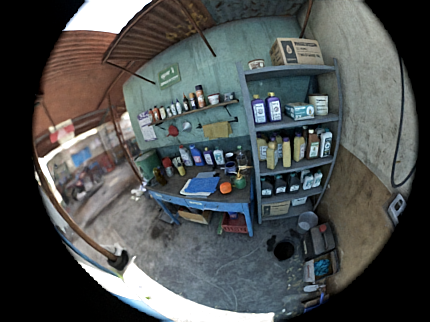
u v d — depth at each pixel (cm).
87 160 249.7
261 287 27.4
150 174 114.9
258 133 91.0
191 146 108.1
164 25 46.8
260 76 66.1
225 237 95.0
